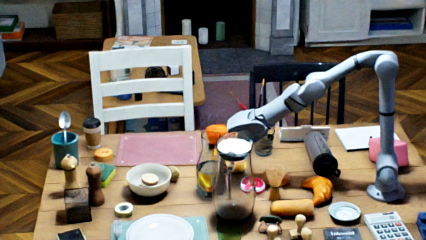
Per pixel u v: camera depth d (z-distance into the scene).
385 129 2.312
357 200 2.405
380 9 5.309
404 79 4.955
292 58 5.270
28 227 3.538
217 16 5.611
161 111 3.107
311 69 3.053
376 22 5.511
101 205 2.388
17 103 4.677
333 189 2.462
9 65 5.190
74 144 2.548
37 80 4.974
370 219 2.278
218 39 5.556
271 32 5.269
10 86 4.894
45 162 4.055
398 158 2.513
